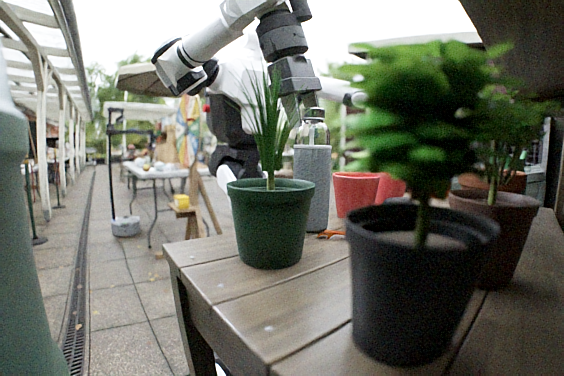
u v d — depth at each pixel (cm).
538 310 18.8
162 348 106.0
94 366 85.4
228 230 305.9
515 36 28.6
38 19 182.9
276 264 33.2
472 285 13.5
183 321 37.1
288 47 43.7
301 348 18.7
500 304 20.4
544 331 16.4
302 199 32.4
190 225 217.1
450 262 12.5
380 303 15.4
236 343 20.4
